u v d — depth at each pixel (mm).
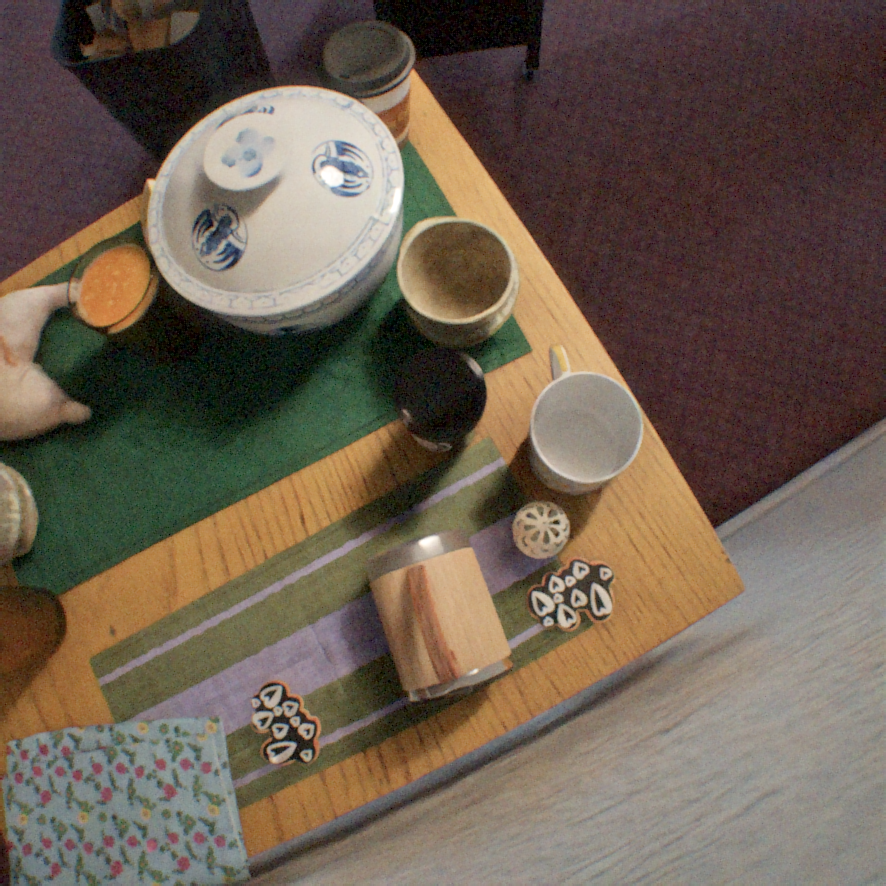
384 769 506
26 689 532
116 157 1503
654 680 550
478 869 352
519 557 533
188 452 564
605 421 545
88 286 490
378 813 594
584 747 478
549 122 1448
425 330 537
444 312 570
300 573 538
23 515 507
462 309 570
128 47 1001
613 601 518
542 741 557
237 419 567
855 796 222
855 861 189
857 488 816
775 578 647
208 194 452
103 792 507
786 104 1433
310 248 457
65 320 598
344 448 559
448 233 523
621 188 1404
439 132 616
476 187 601
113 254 493
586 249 1379
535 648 518
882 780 221
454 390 461
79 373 585
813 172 1393
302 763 504
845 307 1325
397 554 459
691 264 1361
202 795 502
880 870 179
